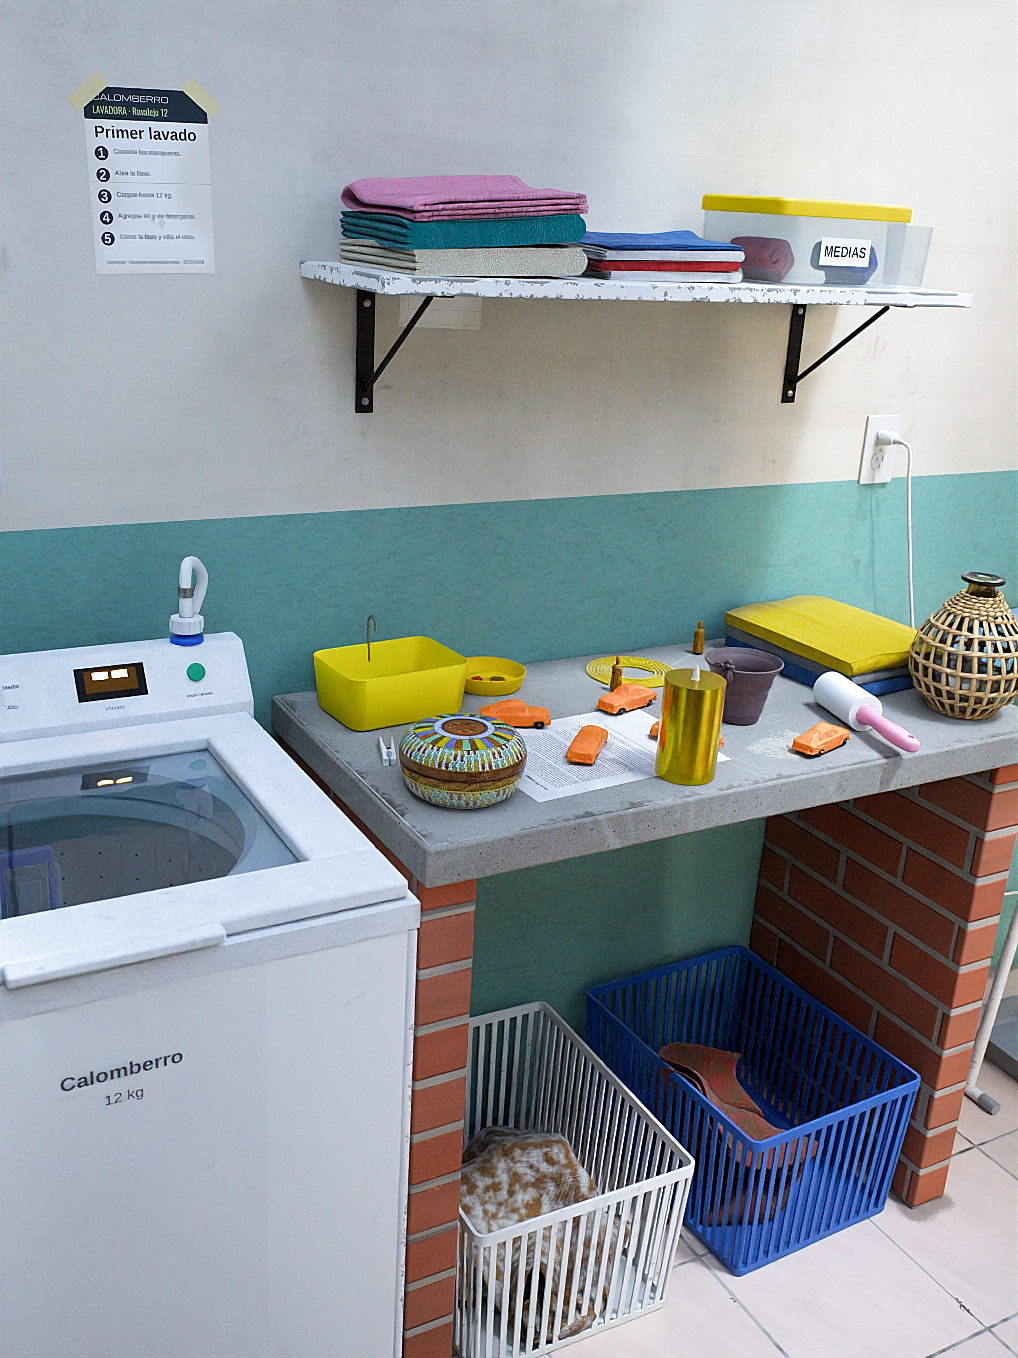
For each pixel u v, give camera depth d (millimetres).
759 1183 1951
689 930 2392
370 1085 1301
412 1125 1588
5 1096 1113
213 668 1620
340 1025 1260
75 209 1519
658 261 1683
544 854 1511
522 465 1914
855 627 2054
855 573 2308
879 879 2157
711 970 2409
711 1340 1904
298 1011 1231
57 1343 1218
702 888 2373
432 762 1495
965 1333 1943
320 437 1751
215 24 1529
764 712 1883
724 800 1624
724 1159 1989
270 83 1579
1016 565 2508
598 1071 2084
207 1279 1280
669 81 1833
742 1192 2115
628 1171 2227
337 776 1642
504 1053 2214
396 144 1676
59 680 1535
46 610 1649
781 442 2134
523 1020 2264
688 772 1621
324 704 1776
